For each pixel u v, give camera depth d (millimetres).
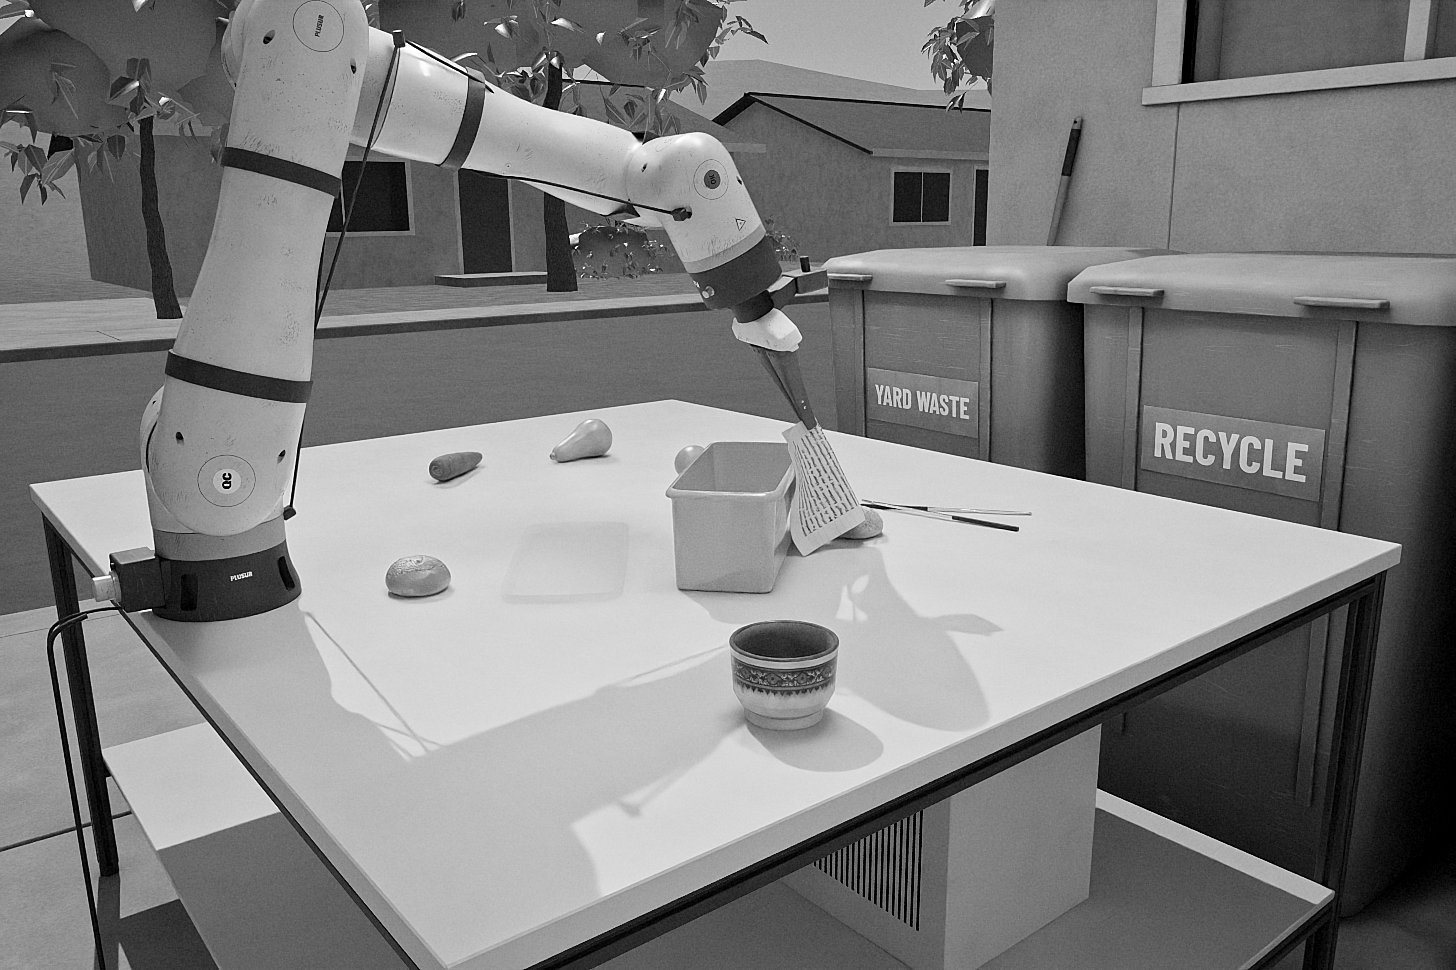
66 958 1764
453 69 1231
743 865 775
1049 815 1412
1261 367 1714
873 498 1687
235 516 1031
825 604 1230
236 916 1492
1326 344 1630
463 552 1437
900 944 1382
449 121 1224
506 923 678
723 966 1383
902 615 1193
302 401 1057
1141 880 1550
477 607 1232
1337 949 1752
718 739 915
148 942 1803
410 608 1231
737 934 1445
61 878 1981
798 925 1462
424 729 938
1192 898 1507
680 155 1231
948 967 1332
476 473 1882
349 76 1016
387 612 1220
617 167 1325
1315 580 1289
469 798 825
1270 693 1810
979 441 2181
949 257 2211
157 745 1984
